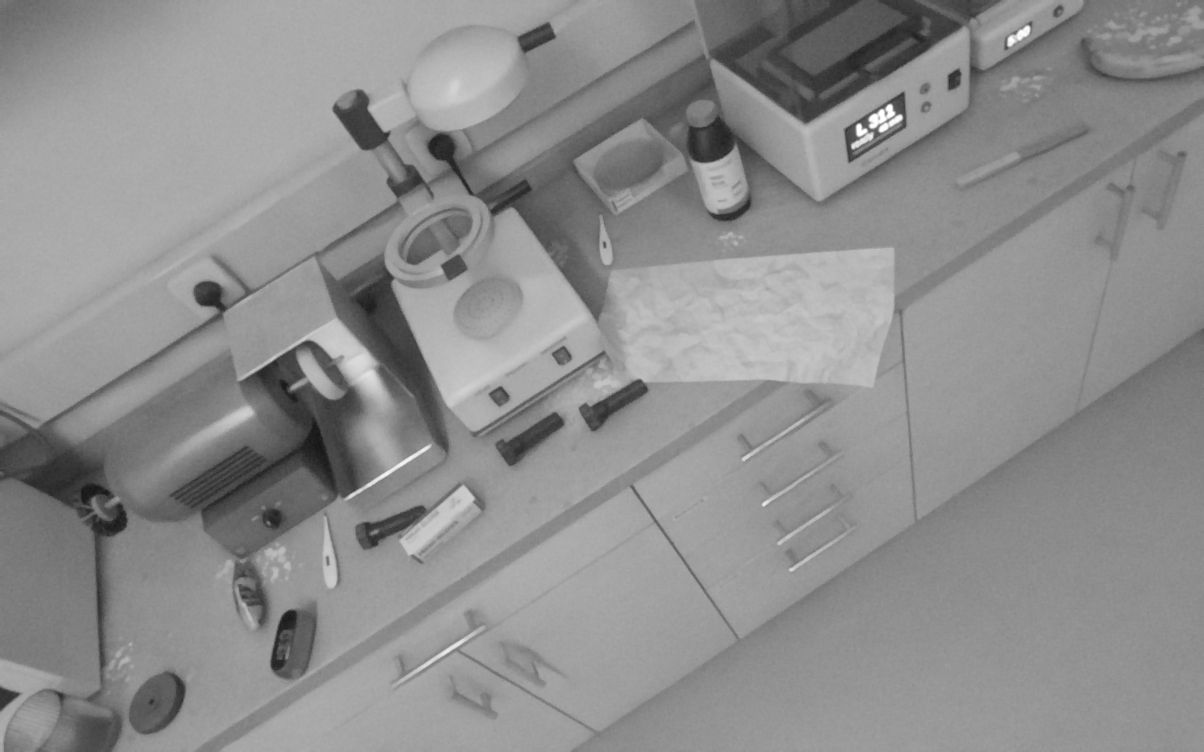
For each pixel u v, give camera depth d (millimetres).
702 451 1128
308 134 1191
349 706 1142
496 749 1472
